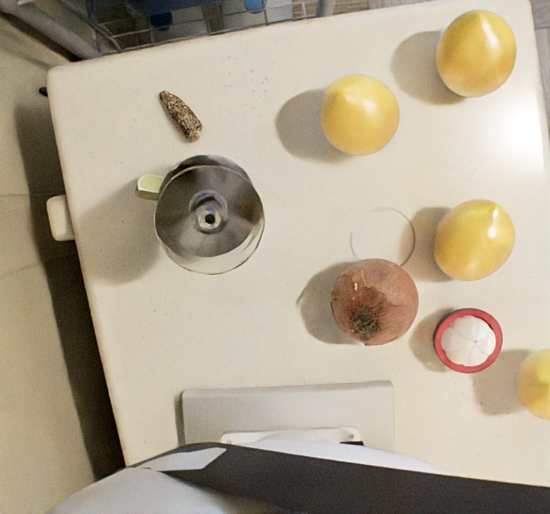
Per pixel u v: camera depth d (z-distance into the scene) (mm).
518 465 524
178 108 468
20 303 554
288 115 483
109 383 515
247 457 56
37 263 610
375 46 475
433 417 517
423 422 518
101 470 683
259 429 500
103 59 479
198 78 479
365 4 1356
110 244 497
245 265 499
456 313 476
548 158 489
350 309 440
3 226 544
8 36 613
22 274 569
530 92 480
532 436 520
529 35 475
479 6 471
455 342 465
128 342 508
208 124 484
